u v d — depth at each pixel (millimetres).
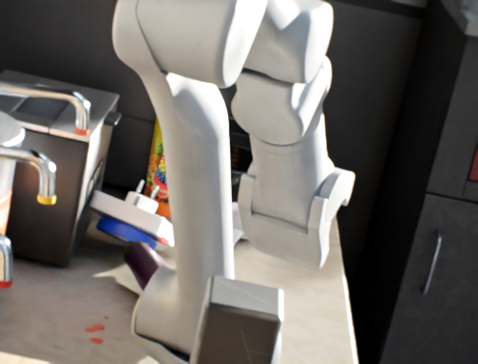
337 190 1158
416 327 2645
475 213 2562
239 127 1887
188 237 921
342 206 3202
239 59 768
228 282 407
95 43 1578
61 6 1565
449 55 2601
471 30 2426
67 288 1324
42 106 1423
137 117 1606
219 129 839
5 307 1251
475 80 2477
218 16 739
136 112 1604
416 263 2600
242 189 1156
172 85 795
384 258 2875
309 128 1066
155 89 803
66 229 1349
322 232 1152
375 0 3038
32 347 1184
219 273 961
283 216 1153
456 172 2537
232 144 1819
